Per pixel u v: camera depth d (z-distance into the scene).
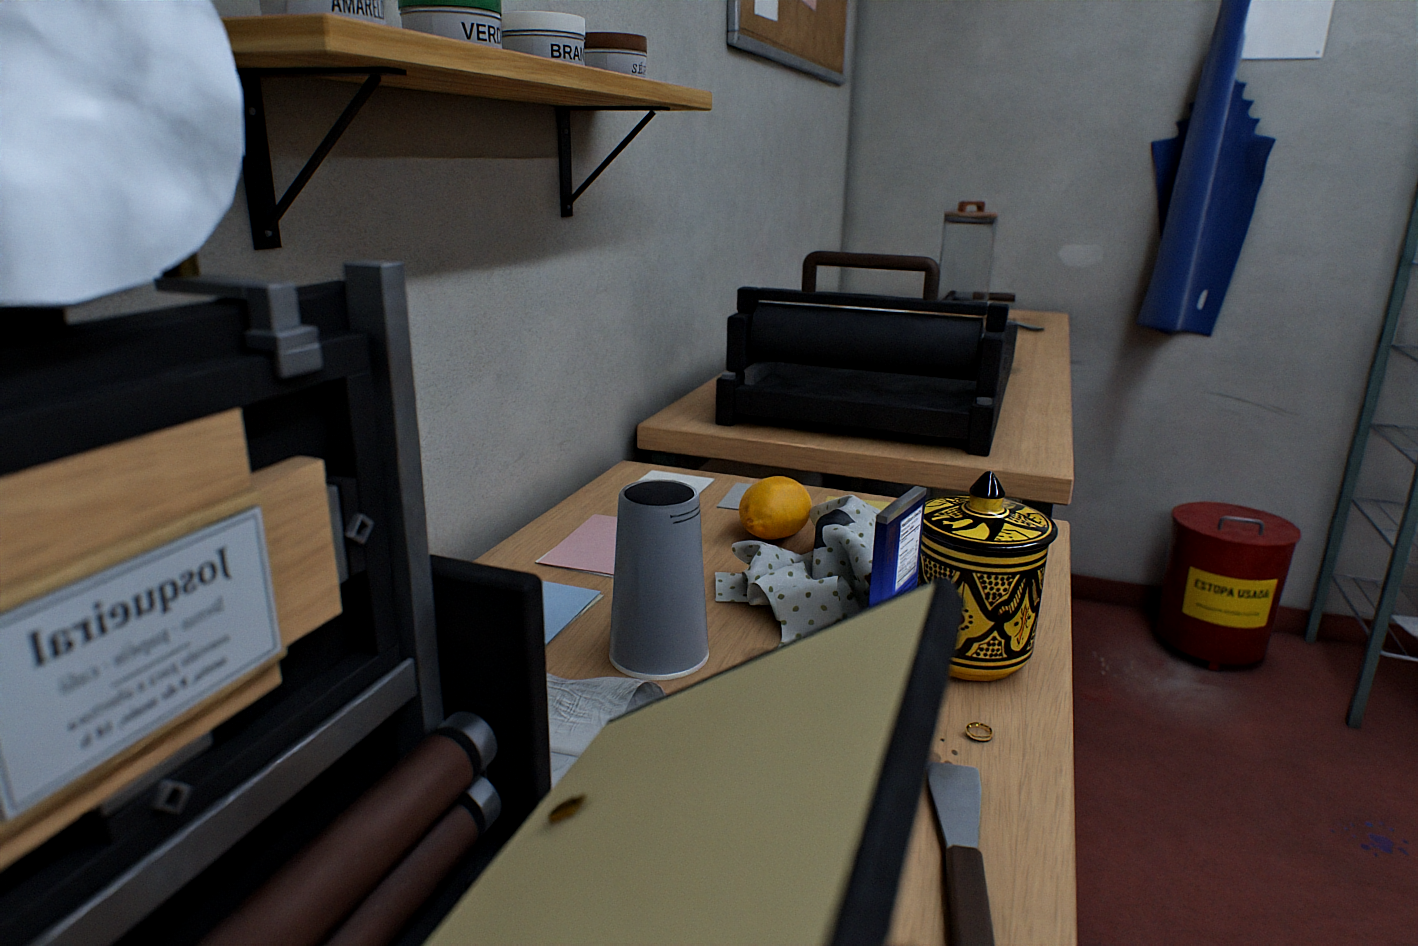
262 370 0.390
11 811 0.304
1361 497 2.389
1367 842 1.754
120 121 0.342
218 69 0.391
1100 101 2.328
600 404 1.300
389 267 0.446
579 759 0.416
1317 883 1.651
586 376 1.249
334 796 0.492
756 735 0.323
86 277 0.313
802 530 1.100
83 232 0.317
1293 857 1.712
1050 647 0.845
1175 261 2.206
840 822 0.237
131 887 0.353
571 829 0.341
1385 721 2.140
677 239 1.490
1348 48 2.126
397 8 0.816
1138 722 2.118
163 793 0.365
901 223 2.583
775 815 0.261
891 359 1.319
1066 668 0.811
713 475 1.283
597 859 0.303
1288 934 1.540
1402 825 1.802
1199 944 1.517
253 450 0.411
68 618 0.314
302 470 0.418
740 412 1.361
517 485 1.114
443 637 0.528
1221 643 2.297
